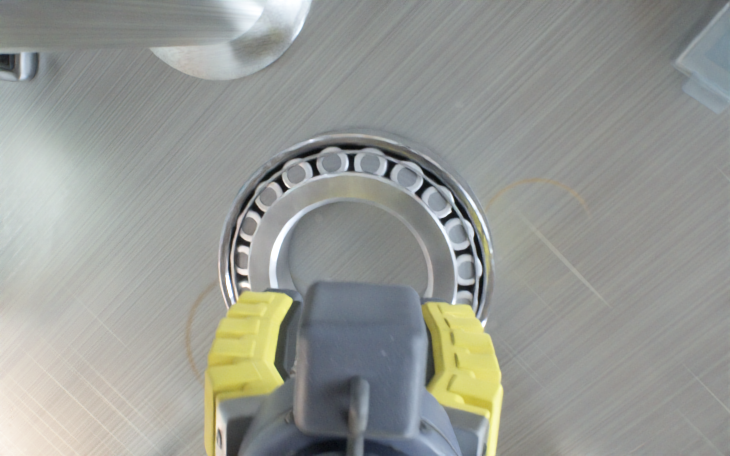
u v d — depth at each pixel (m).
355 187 0.273
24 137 0.317
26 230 0.328
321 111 0.293
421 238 0.274
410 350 0.127
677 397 0.298
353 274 0.308
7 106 0.314
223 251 0.294
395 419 0.130
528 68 0.276
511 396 0.310
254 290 0.291
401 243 0.301
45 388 0.348
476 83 0.280
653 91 0.270
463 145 0.287
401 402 0.129
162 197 0.313
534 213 0.289
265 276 0.288
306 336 0.127
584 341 0.299
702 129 0.271
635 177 0.279
